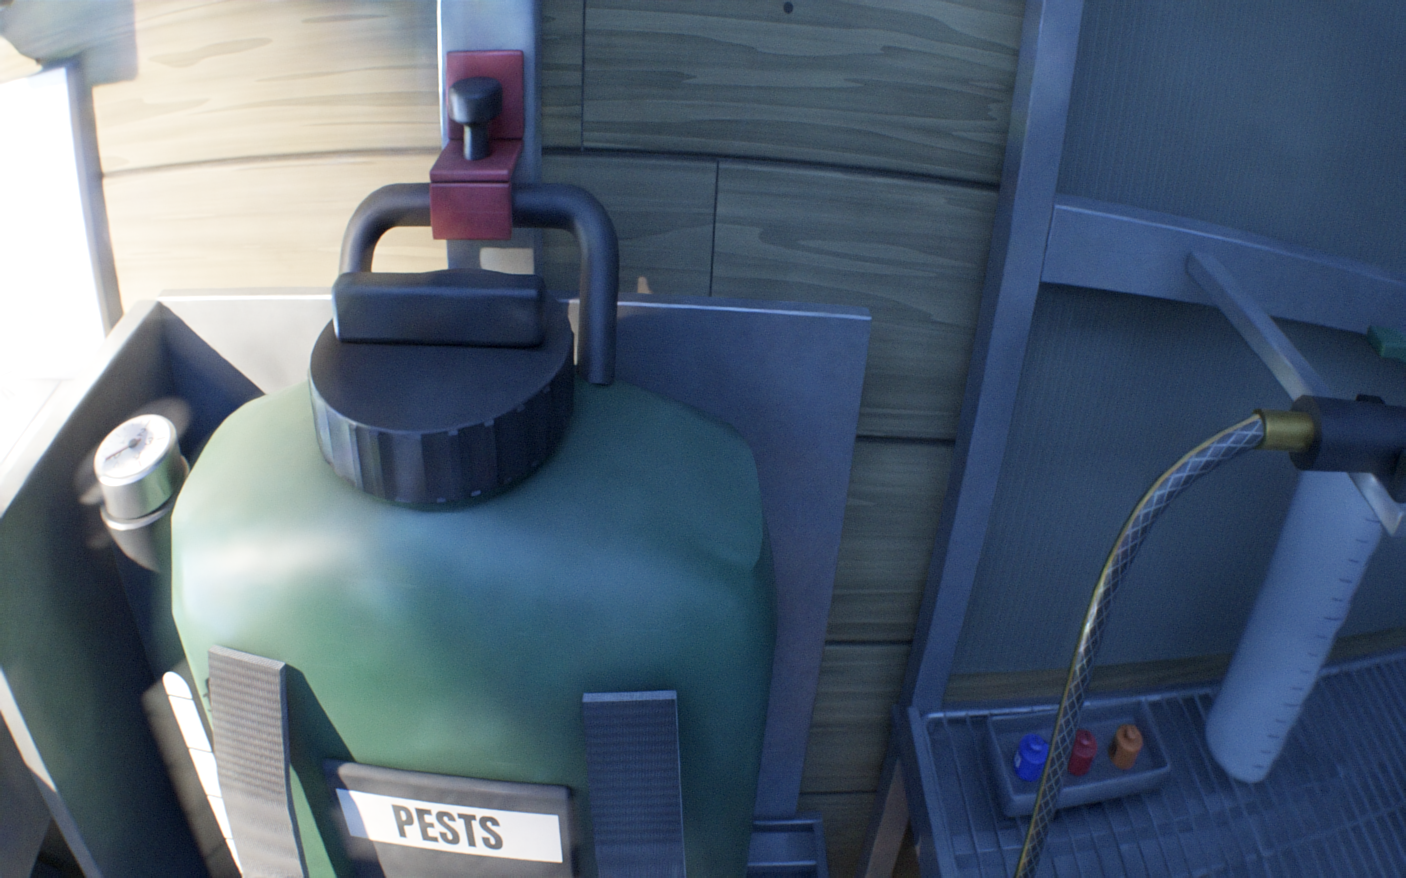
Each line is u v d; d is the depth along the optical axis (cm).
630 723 38.8
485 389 37.5
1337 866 60.8
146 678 51.4
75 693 41.8
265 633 37.6
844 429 61.2
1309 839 60.5
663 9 51.4
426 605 37.2
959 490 63.0
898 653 76.0
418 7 50.1
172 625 44.2
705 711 41.4
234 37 49.3
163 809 52.2
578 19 51.4
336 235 56.4
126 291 56.5
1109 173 57.0
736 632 40.8
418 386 37.3
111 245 54.7
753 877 79.8
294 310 54.9
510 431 37.2
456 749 40.7
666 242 58.3
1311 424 33.7
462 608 37.3
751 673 42.0
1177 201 56.6
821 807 85.2
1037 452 67.4
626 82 53.4
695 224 57.8
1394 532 33.4
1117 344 63.2
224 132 52.2
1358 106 54.0
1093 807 68.4
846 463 62.5
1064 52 48.6
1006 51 53.1
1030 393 64.8
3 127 47.2
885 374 63.5
